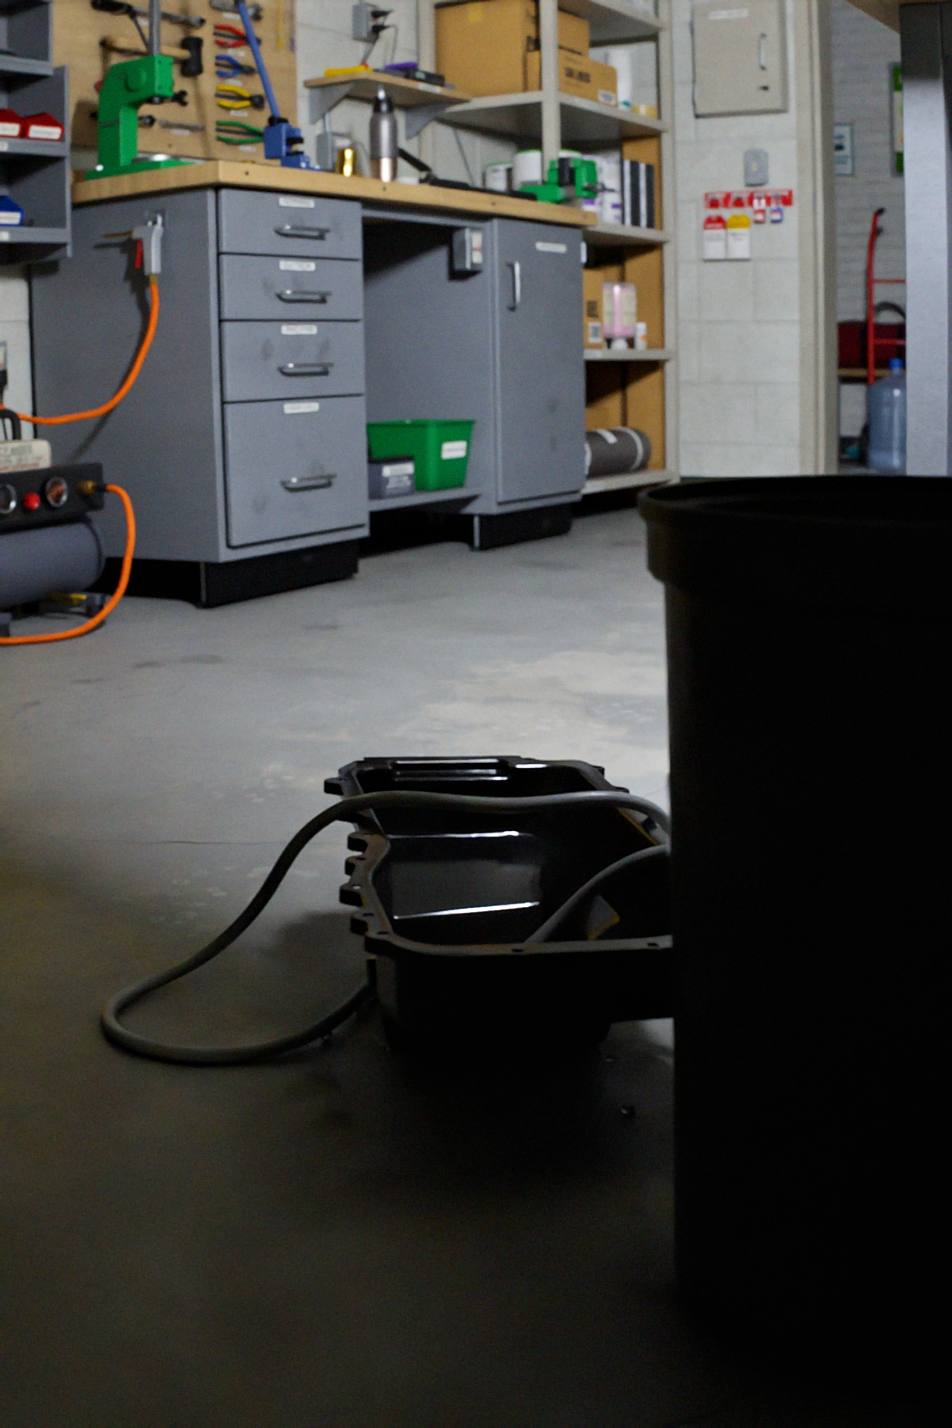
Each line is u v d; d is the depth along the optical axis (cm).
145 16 353.0
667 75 489.1
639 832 123.1
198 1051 112.7
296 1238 89.5
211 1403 73.6
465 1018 97.2
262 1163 98.5
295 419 333.4
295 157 325.6
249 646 282.3
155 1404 73.4
